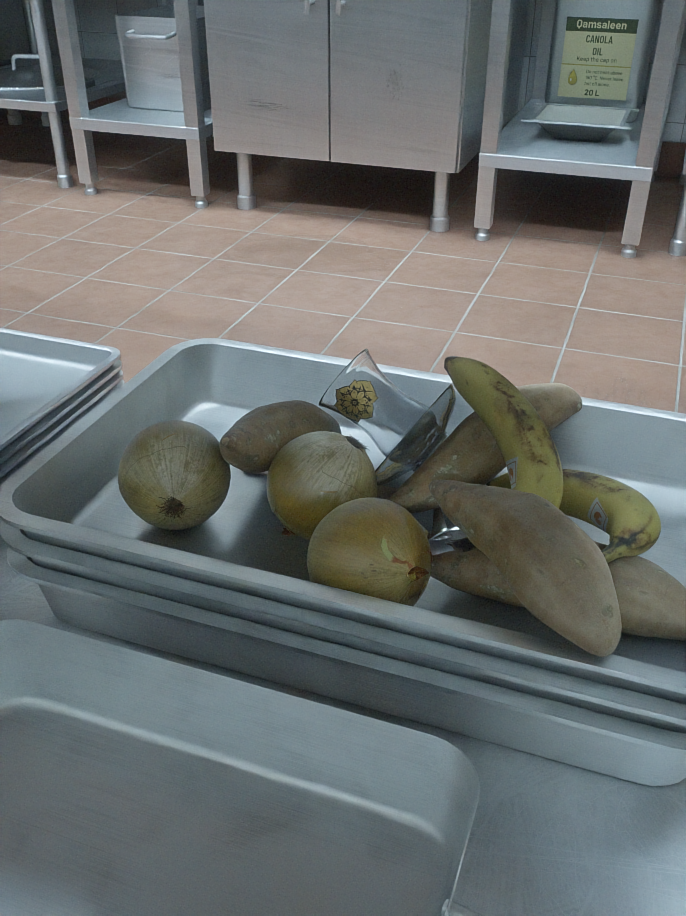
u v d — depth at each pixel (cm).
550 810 55.5
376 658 57.6
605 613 49.8
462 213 226.7
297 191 243.1
